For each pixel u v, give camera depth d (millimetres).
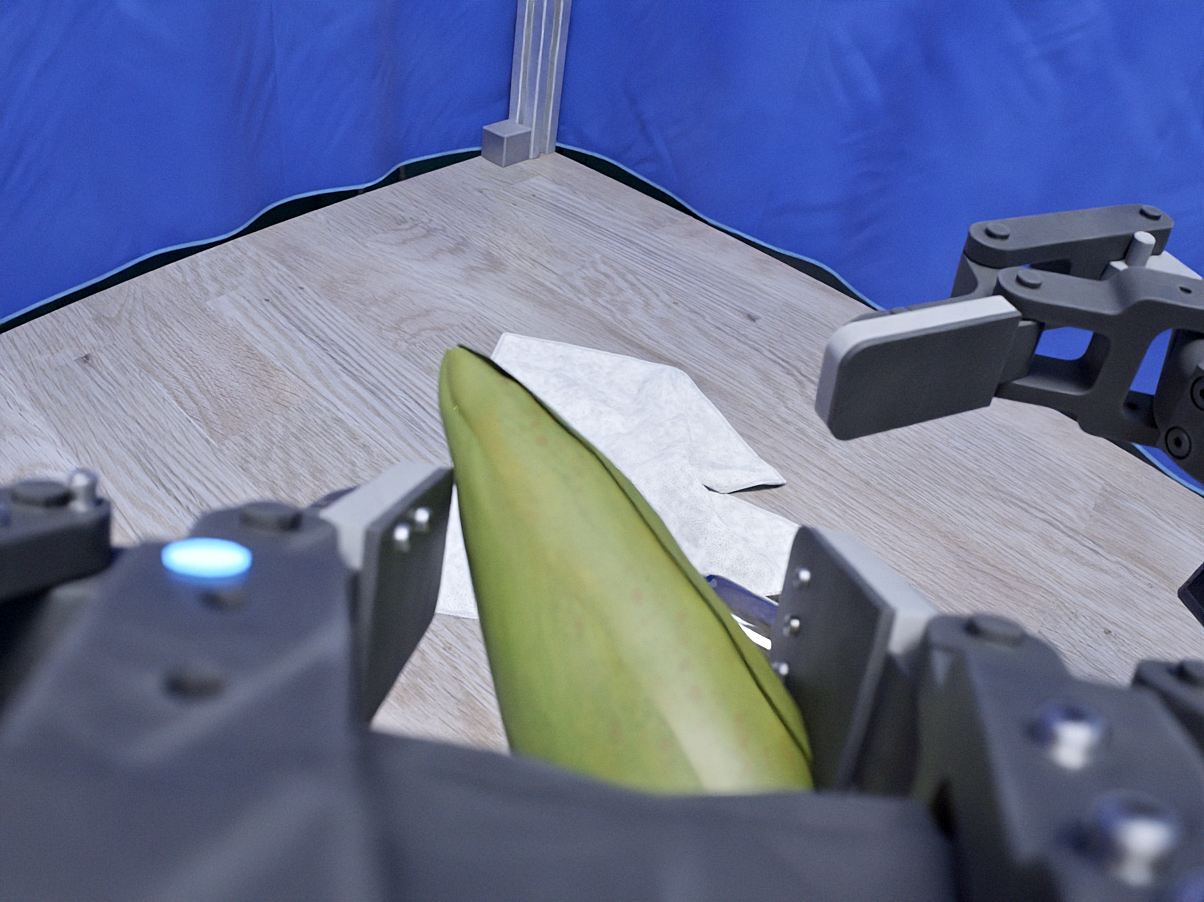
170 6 528
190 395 527
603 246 745
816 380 634
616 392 585
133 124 568
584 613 92
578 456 107
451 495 110
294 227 704
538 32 777
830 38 651
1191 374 134
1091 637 475
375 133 751
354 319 612
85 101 526
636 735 85
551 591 95
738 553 459
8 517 55
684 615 93
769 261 769
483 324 629
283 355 570
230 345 571
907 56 618
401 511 81
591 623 92
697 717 86
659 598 94
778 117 714
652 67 790
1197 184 522
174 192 624
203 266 642
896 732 69
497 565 100
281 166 711
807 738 89
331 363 570
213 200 648
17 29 457
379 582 76
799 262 1684
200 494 465
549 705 90
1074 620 484
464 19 765
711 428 570
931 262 678
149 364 544
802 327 689
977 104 588
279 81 659
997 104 581
